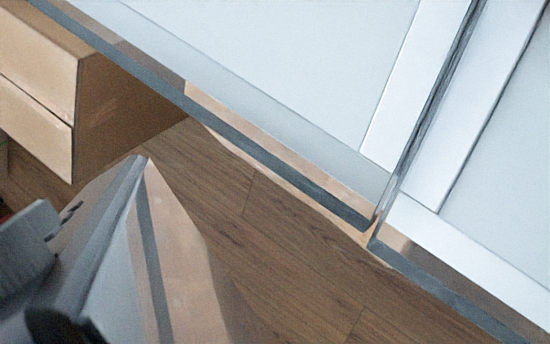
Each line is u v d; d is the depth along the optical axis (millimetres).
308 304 1868
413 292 1634
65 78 1330
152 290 65
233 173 1811
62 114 1386
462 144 241
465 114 235
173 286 77
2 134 2388
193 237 133
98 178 139
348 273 1730
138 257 68
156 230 92
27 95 1432
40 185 2426
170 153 1923
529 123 223
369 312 1748
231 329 100
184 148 1880
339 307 1804
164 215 111
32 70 1384
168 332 59
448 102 237
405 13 233
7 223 50
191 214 1987
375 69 249
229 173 1820
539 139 224
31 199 2512
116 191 91
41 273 51
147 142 1961
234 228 1905
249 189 1803
